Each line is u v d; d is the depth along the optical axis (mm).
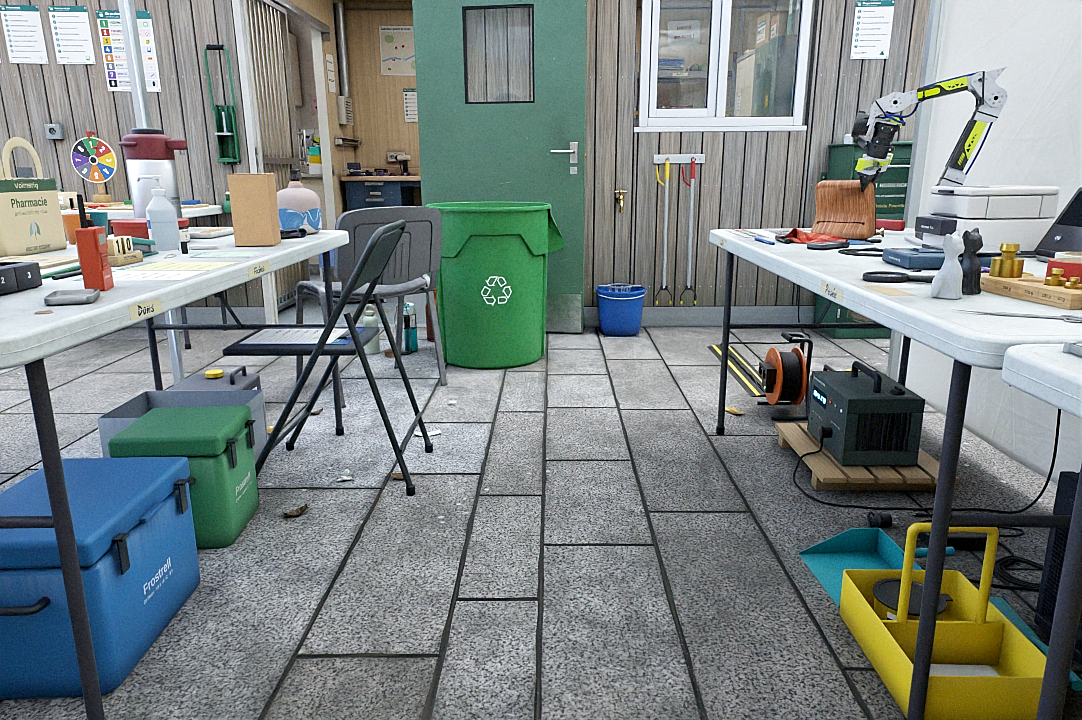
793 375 2958
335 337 2361
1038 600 1656
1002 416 2461
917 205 2975
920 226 2004
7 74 4392
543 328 3898
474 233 3545
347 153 7032
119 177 4531
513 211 3545
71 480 1641
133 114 4441
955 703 1345
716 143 4462
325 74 6369
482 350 3719
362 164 7313
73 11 4302
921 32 4307
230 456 2012
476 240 3569
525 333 3766
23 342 1075
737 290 4681
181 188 4545
